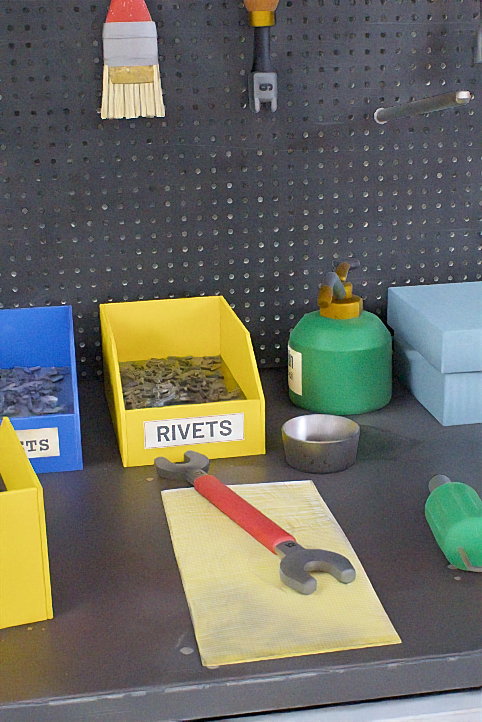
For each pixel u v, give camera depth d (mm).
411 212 954
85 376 952
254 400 785
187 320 923
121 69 857
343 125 923
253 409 787
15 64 868
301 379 875
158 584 625
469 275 979
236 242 938
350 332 856
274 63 899
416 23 907
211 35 885
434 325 831
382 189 944
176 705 535
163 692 532
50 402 824
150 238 925
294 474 764
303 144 922
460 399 837
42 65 871
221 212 928
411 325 883
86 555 659
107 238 927
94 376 953
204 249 935
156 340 923
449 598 604
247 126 910
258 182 933
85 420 869
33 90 876
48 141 889
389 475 759
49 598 589
